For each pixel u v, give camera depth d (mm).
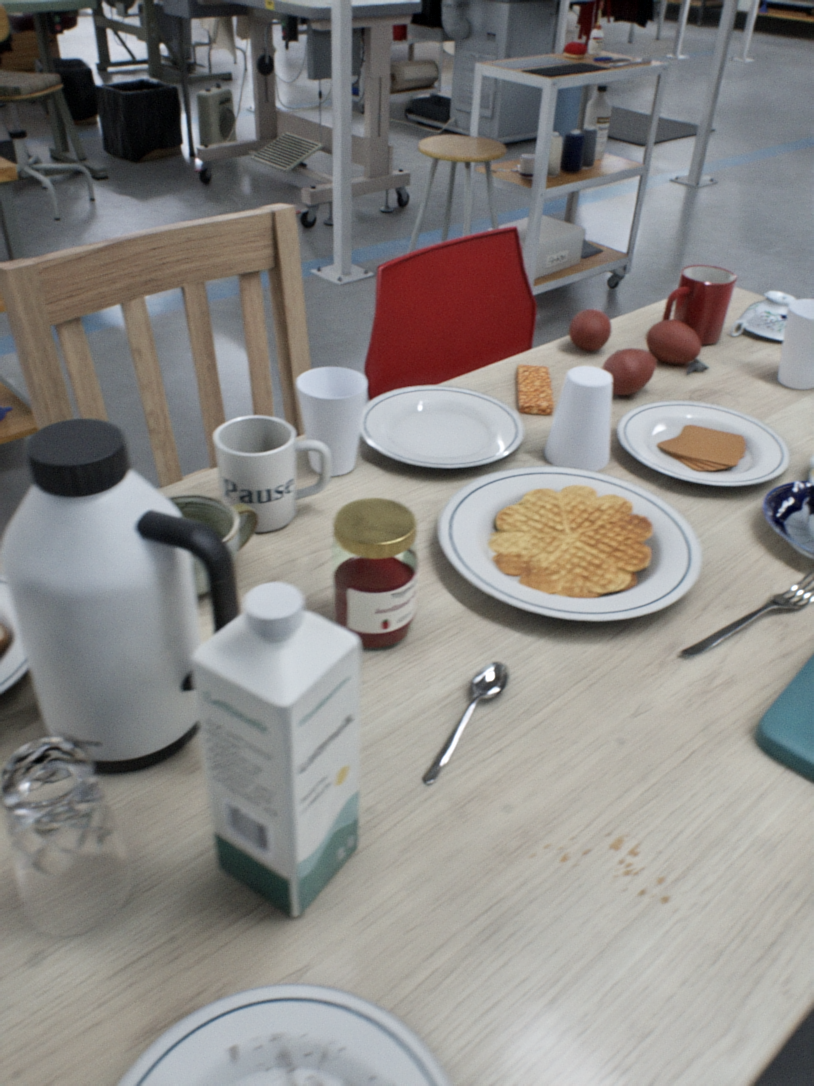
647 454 1067
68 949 576
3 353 2948
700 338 1358
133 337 1187
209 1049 514
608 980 572
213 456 1338
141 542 603
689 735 740
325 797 564
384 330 1463
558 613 821
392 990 562
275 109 4648
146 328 1195
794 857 650
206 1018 526
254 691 491
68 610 593
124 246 1127
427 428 1124
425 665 794
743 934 601
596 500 954
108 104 4780
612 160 3364
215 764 554
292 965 573
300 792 532
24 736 714
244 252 1243
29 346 1072
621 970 578
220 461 905
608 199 4627
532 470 1018
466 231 2944
